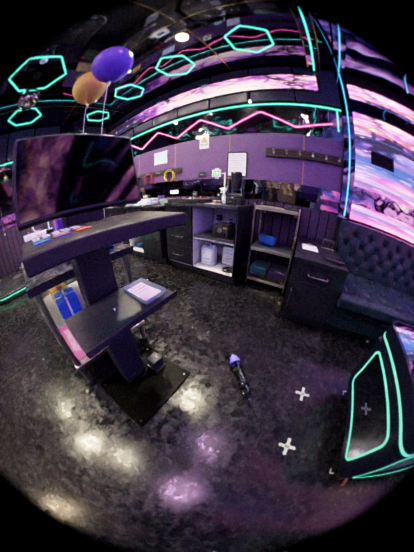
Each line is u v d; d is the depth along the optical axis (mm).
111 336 420
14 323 1048
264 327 1350
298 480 312
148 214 513
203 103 1542
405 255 941
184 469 443
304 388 814
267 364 1020
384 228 1122
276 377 920
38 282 486
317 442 480
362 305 926
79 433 486
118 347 729
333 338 1160
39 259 205
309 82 780
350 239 1317
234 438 597
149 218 423
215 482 381
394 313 762
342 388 739
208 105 1535
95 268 550
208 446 562
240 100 1323
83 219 458
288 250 1753
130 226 369
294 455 453
